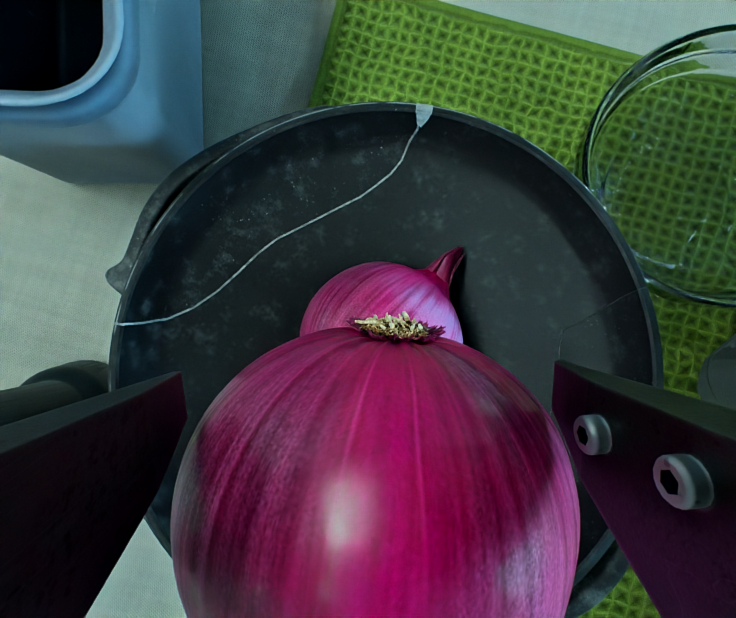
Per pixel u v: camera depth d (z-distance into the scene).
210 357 0.264
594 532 0.225
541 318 0.265
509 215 0.263
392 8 0.328
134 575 0.299
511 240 0.266
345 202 0.272
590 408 0.082
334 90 0.323
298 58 0.329
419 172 0.266
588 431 0.078
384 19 0.327
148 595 0.297
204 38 0.331
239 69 0.328
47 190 0.322
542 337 0.264
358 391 0.082
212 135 0.324
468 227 0.271
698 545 0.063
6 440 0.063
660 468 0.063
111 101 0.196
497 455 0.079
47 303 0.315
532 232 0.261
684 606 0.066
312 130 0.249
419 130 0.253
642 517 0.072
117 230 0.319
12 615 0.061
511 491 0.078
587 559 0.218
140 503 0.082
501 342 0.273
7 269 0.317
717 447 0.058
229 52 0.330
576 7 0.329
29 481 0.062
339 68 0.324
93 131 0.230
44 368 0.311
